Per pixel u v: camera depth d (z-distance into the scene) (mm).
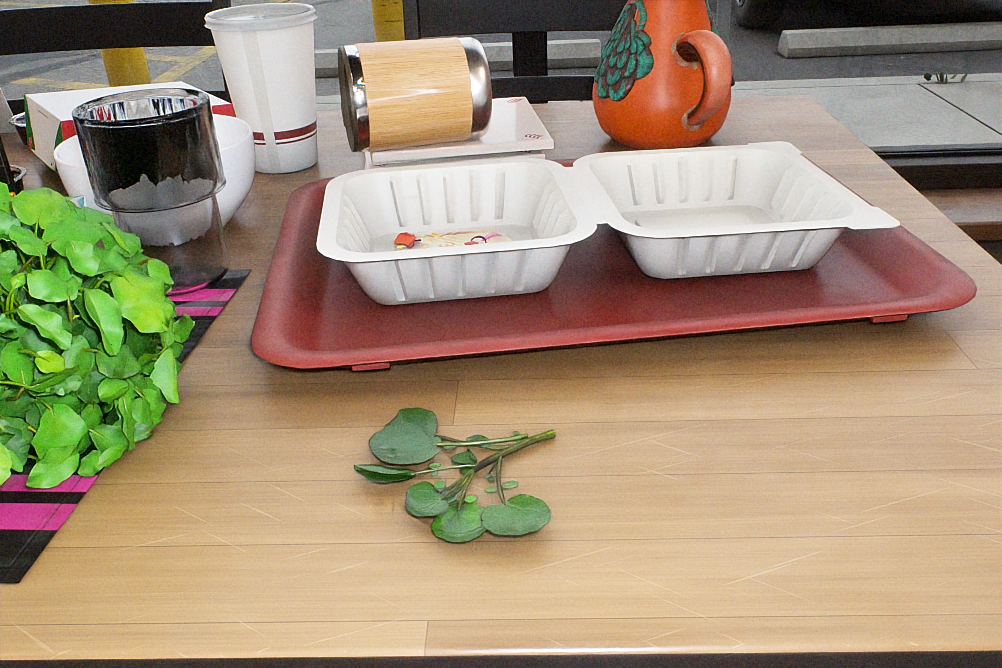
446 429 437
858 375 465
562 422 438
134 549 369
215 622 332
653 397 455
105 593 348
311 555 362
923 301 490
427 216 646
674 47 766
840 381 461
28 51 1311
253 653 320
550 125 901
